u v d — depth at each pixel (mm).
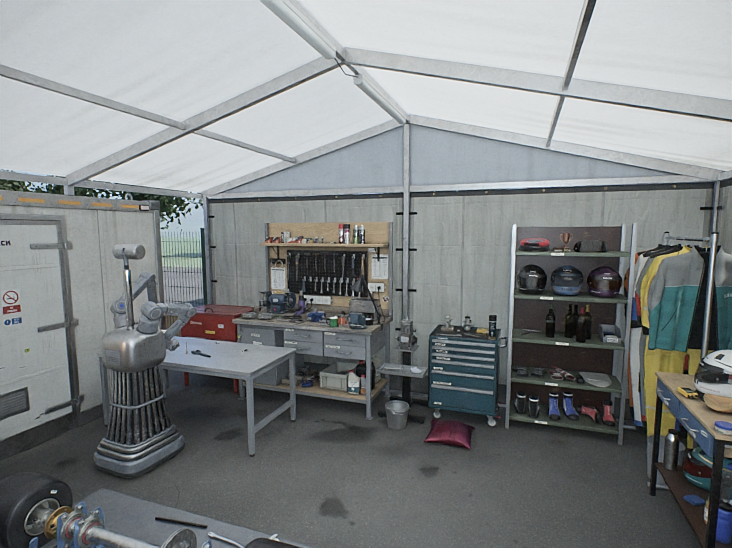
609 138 3289
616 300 3465
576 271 3641
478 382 3843
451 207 4295
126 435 3153
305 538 2493
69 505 1844
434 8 1879
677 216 3658
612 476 3117
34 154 3170
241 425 3950
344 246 4449
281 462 3315
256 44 2481
